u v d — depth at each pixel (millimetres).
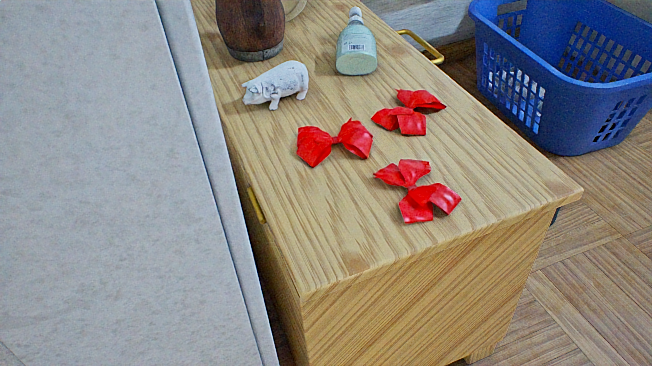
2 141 232
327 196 659
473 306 775
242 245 350
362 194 659
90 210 275
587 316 1018
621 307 1031
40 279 293
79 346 343
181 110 257
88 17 212
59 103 231
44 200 260
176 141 268
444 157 706
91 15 212
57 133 240
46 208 264
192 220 309
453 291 715
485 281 735
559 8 1604
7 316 301
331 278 560
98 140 250
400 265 589
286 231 616
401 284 643
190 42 241
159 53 234
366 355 737
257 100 795
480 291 750
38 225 268
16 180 247
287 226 623
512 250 704
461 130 751
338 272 566
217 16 900
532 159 694
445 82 852
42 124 234
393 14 1589
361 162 707
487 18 1581
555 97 1260
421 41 979
